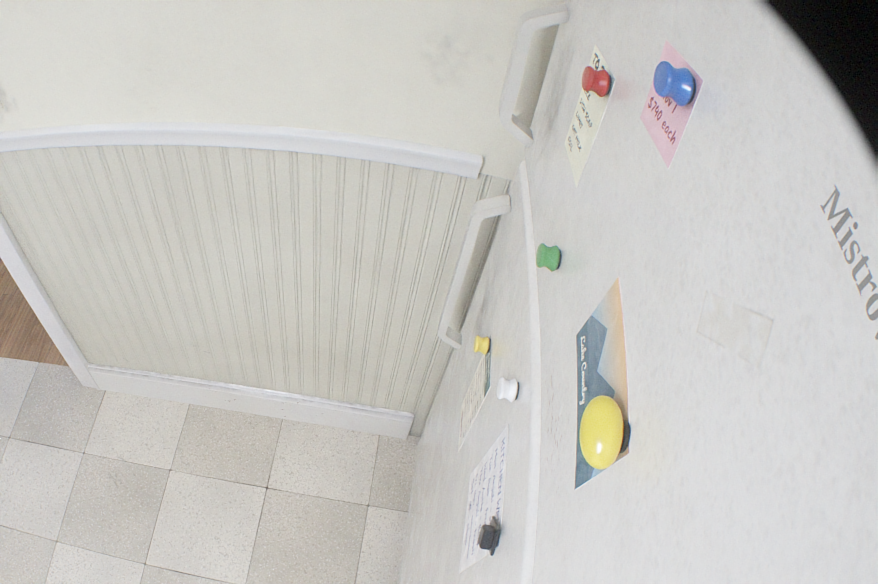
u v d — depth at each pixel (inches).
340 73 29.32
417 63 27.53
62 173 40.34
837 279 5.39
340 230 42.38
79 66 30.37
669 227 11.53
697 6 8.06
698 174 9.81
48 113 34.40
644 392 12.72
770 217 7.16
